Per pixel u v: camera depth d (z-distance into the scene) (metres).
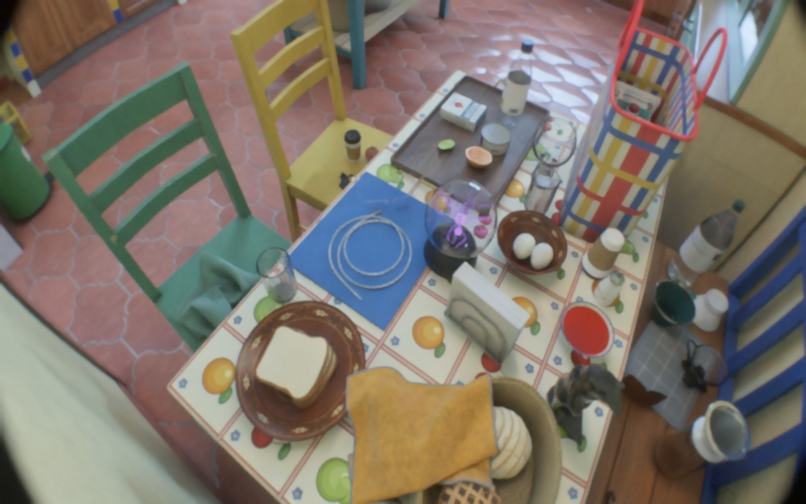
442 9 3.098
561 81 2.692
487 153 1.061
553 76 2.719
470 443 0.627
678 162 1.367
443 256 0.832
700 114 1.224
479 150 1.070
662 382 1.054
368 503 0.602
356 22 2.203
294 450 0.656
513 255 0.882
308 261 0.868
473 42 2.935
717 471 0.896
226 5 3.204
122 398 1.226
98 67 2.664
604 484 0.909
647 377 1.062
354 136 1.409
